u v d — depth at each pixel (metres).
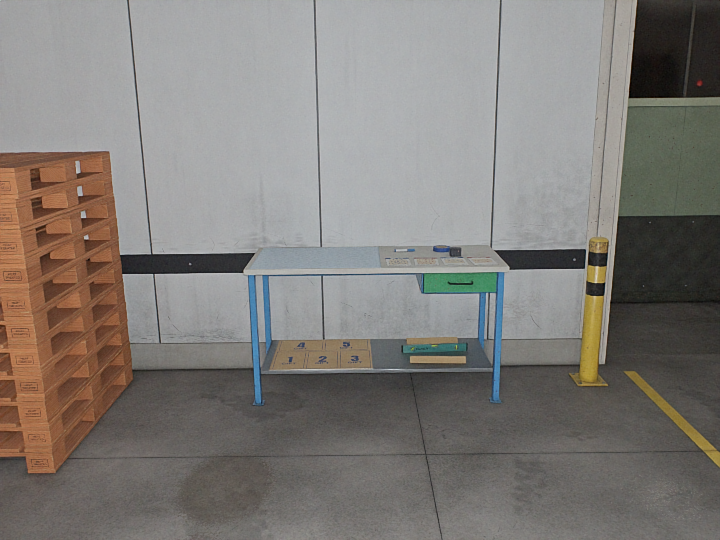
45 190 3.258
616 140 4.285
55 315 3.543
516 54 4.173
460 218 4.438
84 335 3.715
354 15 4.112
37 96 4.230
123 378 4.360
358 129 4.288
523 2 4.095
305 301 4.583
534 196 4.401
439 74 4.202
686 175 5.824
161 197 4.397
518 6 4.101
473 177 4.368
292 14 4.109
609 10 4.097
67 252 3.599
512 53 4.171
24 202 3.079
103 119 4.268
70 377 3.789
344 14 4.110
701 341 5.105
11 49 4.157
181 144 4.309
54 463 3.350
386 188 4.385
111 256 4.151
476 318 4.618
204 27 4.127
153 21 4.118
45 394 3.247
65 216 3.495
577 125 4.285
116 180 4.367
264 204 4.410
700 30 10.740
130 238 4.467
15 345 3.172
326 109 4.255
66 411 3.678
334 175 4.363
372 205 4.414
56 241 3.388
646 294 6.088
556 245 4.487
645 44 10.698
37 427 3.288
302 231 4.458
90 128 4.282
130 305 4.587
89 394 3.816
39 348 3.196
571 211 4.428
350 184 4.378
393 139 4.304
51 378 3.314
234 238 4.469
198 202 4.406
